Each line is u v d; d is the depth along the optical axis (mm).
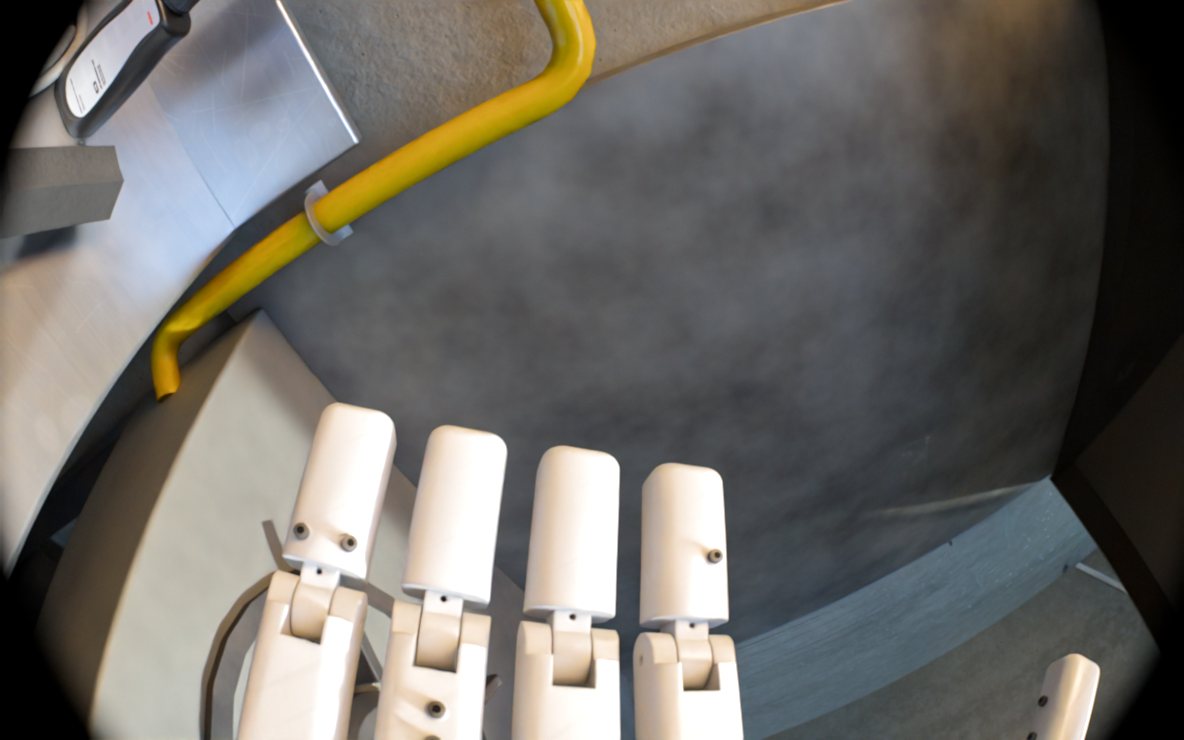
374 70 277
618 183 323
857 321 412
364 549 79
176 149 242
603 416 426
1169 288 426
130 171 199
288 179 280
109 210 162
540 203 323
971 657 1116
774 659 845
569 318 372
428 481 87
